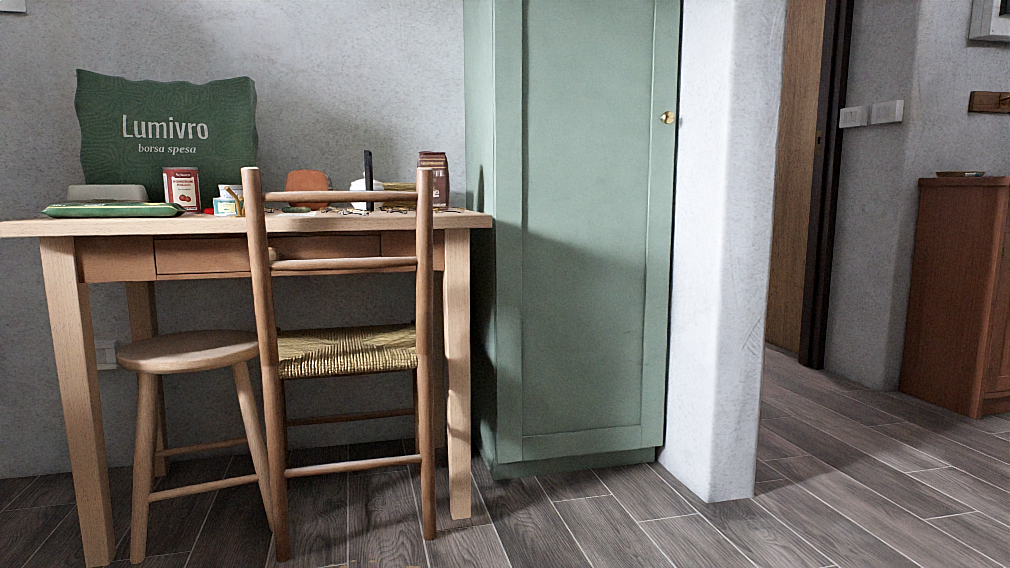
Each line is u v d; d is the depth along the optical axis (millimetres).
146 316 1739
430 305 1393
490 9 1561
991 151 2482
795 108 3064
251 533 1521
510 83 1568
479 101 1738
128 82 1536
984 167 2488
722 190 1520
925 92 2364
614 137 1665
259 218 1251
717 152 1525
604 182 1679
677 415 1781
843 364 2743
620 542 1477
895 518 1579
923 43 2327
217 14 1757
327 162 1888
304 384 1982
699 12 1573
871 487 1741
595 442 1792
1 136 1680
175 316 1858
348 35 1849
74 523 1569
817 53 2906
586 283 1714
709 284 1584
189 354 1429
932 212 2371
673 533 1514
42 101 1690
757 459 1922
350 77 1868
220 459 1936
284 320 1935
